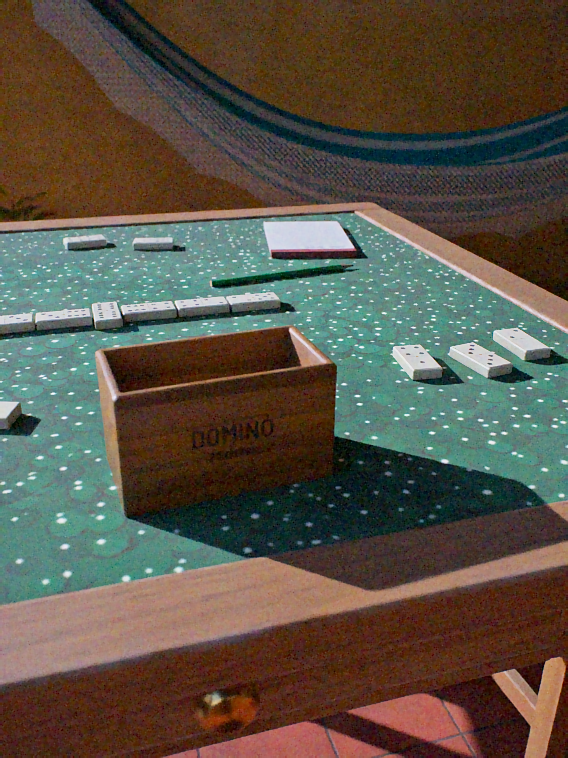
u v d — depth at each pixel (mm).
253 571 341
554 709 912
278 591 329
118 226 976
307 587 332
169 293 723
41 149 1980
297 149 1538
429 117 2259
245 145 1551
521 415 494
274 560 349
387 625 327
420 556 352
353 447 454
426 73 2198
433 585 333
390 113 2218
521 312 680
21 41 1861
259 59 2044
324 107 2153
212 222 1002
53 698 289
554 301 697
